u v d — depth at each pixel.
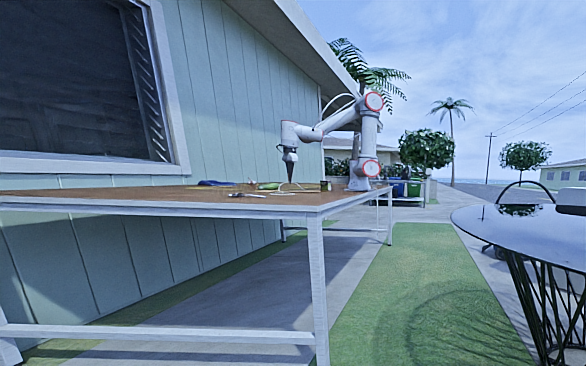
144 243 1.424
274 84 2.578
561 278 1.732
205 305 1.385
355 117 1.416
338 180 8.734
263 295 1.519
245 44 2.147
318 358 0.892
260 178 2.416
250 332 0.890
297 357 1.017
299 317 1.300
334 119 1.337
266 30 2.267
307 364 0.982
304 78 3.202
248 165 2.243
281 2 1.922
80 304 1.164
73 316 1.142
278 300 1.466
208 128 1.814
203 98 1.763
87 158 1.178
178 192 1.033
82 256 1.166
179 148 1.592
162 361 0.973
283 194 1.057
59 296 1.095
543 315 0.757
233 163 2.065
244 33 2.130
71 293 1.133
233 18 2.004
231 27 1.987
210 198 0.851
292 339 0.872
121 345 1.053
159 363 0.962
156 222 1.484
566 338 0.702
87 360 0.965
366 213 4.930
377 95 1.296
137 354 1.005
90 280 1.197
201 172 1.771
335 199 0.958
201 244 1.794
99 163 1.202
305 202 0.826
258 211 0.763
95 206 0.758
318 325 0.859
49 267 1.062
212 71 1.827
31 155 1.009
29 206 0.758
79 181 1.145
